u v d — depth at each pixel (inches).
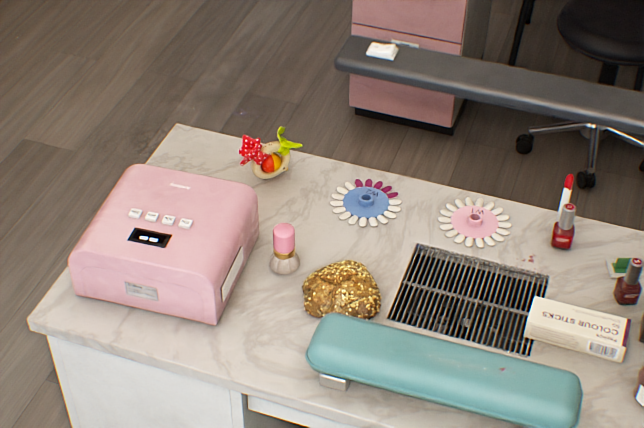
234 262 56.22
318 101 122.26
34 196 108.51
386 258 59.86
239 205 57.14
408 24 106.42
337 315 52.59
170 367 54.14
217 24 135.19
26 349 92.55
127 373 57.99
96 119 118.98
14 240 103.35
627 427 50.96
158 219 55.97
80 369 59.49
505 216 62.57
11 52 129.45
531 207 63.46
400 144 116.12
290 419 56.50
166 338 54.99
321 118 119.69
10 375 90.27
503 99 41.31
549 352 54.58
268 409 56.59
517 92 41.19
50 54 129.22
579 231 61.84
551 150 115.63
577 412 49.08
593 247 60.79
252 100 122.25
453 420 51.14
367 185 64.62
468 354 50.68
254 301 57.12
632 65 100.17
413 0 104.28
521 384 49.30
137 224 55.64
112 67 127.19
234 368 53.48
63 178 110.82
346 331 51.72
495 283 60.99
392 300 57.32
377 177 65.48
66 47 130.50
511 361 50.38
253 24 135.30
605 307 57.12
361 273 56.94
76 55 129.13
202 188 58.00
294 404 52.43
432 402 51.97
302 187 64.63
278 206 63.23
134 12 137.22
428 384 49.68
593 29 101.18
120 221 55.81
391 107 114.52
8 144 115.20
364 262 59.59
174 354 54.15
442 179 111.51
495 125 119.08
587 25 101.74
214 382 53.64
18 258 101.40
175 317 56.14
